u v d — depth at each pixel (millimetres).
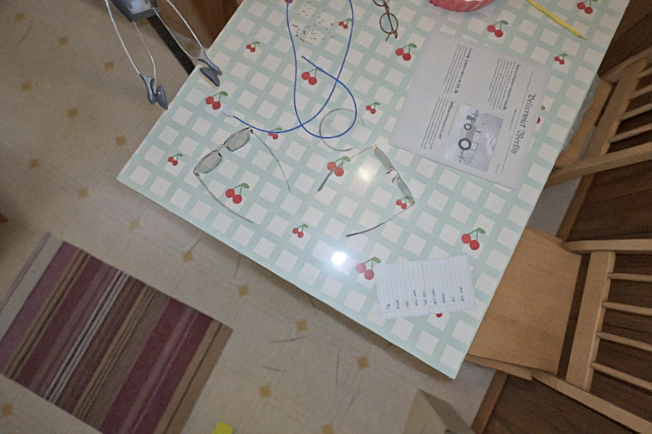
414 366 1200
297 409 1178
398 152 573
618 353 800
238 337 1228
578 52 606
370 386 1189
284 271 536
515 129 576
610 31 613
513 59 602
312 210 555
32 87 1442
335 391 1188
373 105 591
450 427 918
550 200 1314
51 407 1190
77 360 1214
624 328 823
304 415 1174
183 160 575
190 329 1230
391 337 514
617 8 623
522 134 574
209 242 1298
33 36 1492
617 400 744
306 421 1170
